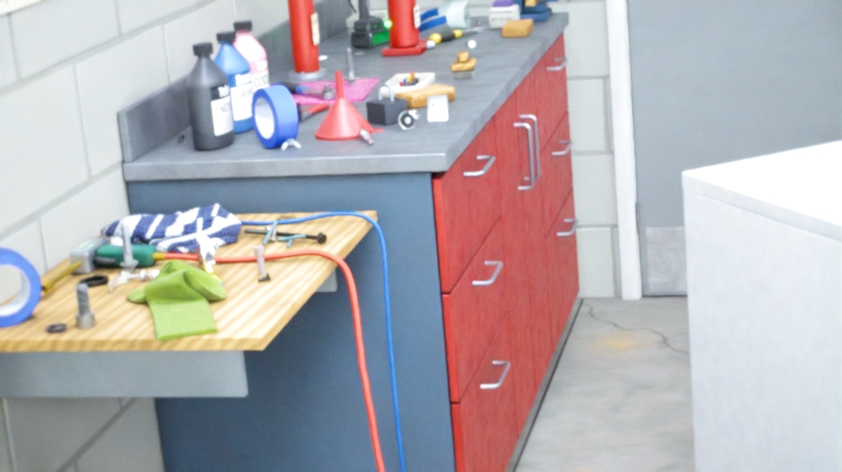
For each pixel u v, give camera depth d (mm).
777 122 4885
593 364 4594
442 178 3157
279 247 2963
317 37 4037
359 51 4350
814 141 4878
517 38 4342
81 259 2886
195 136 3314
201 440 3401
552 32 4424
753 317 2585
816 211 2410
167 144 3405
